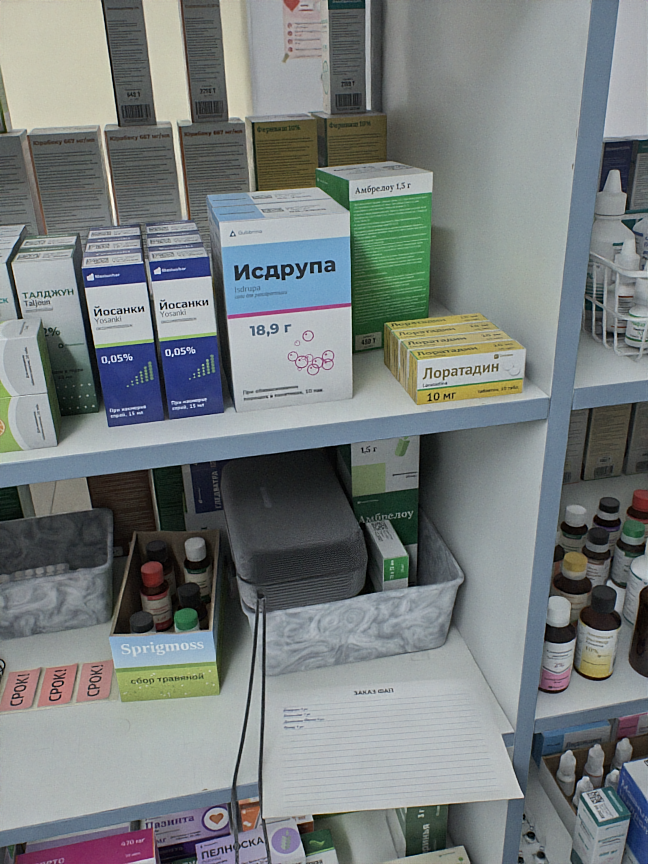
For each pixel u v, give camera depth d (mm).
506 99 551
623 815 811
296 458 817
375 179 569
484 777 639
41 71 3700
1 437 489
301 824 860
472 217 635
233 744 678
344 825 936
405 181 578
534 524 591
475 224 631
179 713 711
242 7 3754
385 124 781
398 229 592
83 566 899
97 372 564
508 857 753
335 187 588
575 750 967
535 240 534
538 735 979
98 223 766
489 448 659
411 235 598
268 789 635
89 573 779
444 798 620
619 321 614
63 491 3491
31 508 931
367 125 777
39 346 475
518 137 540
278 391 534
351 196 568
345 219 494
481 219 618
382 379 577
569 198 484
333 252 501
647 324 559
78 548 891
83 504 3388
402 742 673
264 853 804
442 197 695
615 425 997
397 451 759
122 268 479
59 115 3794
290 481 775
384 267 600
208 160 762
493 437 648
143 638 694
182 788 640
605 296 578
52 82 3729
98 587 795
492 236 602
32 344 469
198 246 510
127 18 720
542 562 602
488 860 795
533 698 665
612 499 853
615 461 1022
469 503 722
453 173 663
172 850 837
